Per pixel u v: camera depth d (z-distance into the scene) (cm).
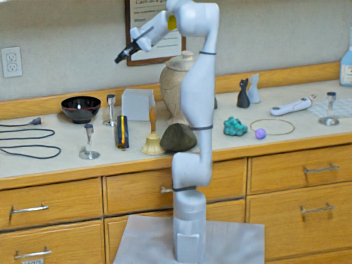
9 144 255.0
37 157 241.8
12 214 236.2
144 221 234.7
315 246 260.9
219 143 243.5
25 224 238.8
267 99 278.7
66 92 280.6
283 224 255.0
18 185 230.8
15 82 275.8
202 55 196.0
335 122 252.3
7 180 229.5
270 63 290.1
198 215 204.6
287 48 288.8
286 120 258.0
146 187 240.5
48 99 277.3
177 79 248.5
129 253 217.6
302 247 260.2
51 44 272.5
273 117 261.4
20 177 230.0
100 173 233.9
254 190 247.8
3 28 267.2
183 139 234.6
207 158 198.3
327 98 249.3
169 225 231.3
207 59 194.4
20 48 271.1
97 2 269.3
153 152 238.5
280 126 253.4
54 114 279.4
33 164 238.1
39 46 272.0
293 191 251.0
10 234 239.3
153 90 283.0
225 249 216.0
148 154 238.8
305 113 262.9
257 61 288.8
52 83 278.3
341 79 286.1
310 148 245.6
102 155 240.9
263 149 240.4
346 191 254.1
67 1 267.3
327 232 259.5
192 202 203.1
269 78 289.1
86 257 246.9
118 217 244.1
